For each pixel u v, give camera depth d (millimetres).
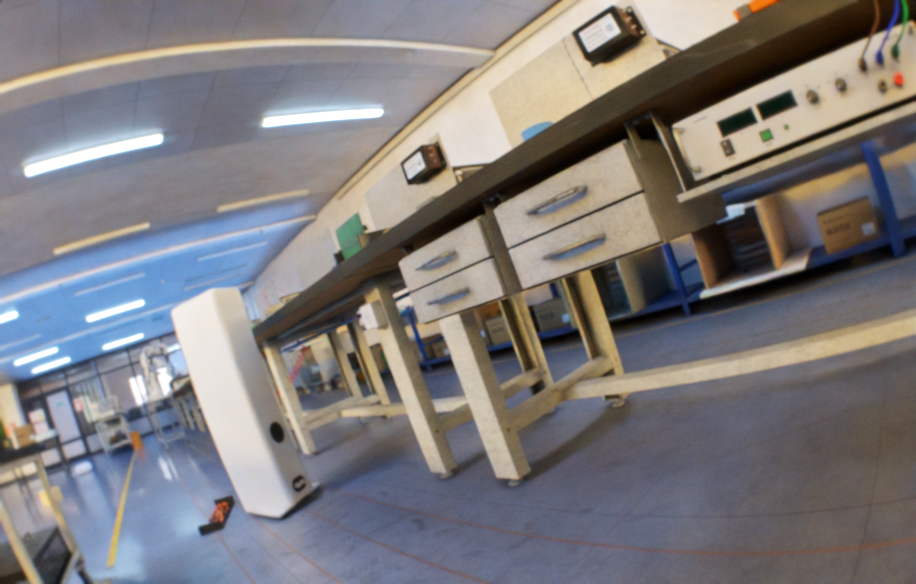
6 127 1938
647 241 748
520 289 1048
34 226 3336
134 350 13286
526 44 3990
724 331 2202
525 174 931
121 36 1991
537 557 946
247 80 3204
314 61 3262
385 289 1696
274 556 1342
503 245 1048
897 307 1270
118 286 6521
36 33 1476
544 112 1055
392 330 1676
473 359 1393
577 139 783
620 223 776
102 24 1794
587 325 1879
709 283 2796
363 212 6573
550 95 1029
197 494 2544
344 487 1955
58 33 1607
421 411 1672
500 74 4303
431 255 1155
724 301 2925
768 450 949
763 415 1139
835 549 515
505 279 1029
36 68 1714
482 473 1621
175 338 14524
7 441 958
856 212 2031
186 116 3255
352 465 2301
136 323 9573
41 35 1519
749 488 843
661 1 2972
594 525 995
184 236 5913
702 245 2855
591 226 820
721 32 540
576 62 955
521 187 1050
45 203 3127
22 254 3645
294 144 4742
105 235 4500
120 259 5486
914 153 1939
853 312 1500
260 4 2412
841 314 1558
